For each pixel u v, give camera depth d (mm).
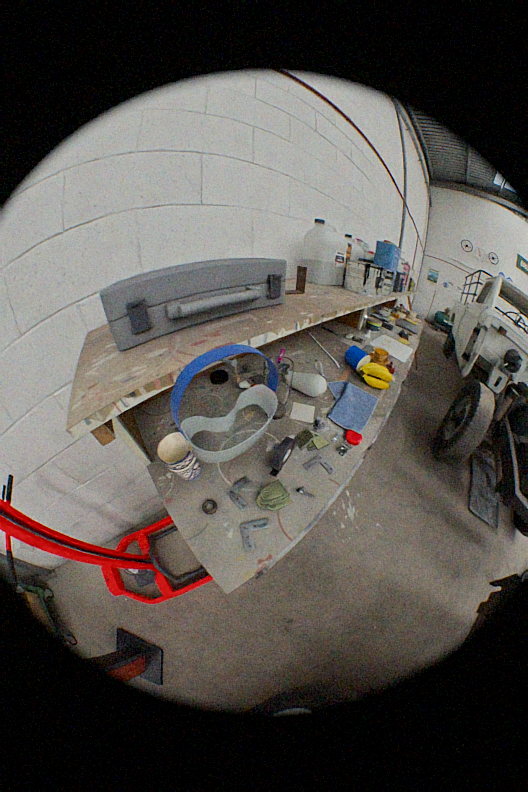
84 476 480
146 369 194
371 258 807
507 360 657
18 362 191
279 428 518
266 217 506
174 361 205
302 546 836
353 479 1147
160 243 359
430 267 3709
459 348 1499
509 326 570
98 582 439
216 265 250
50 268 175
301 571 720
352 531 874
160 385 187
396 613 371
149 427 504
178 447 388
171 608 480
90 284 286
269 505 336
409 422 1517
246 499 367
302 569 729
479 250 1888
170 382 195
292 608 546
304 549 821
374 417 545
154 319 238
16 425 214
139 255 342
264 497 333
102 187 141
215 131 166
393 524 855
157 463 417
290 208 532
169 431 498
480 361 1101
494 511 568
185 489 374
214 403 589
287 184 445
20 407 223
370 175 608
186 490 373
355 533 861
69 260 207
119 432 312
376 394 631
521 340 484
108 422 174
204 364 197
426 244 3348
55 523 370
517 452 476
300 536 343
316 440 464
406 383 2001
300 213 574
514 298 691
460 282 3094
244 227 486
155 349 231
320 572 704
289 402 597
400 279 808
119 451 580
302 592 620
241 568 254
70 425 123
